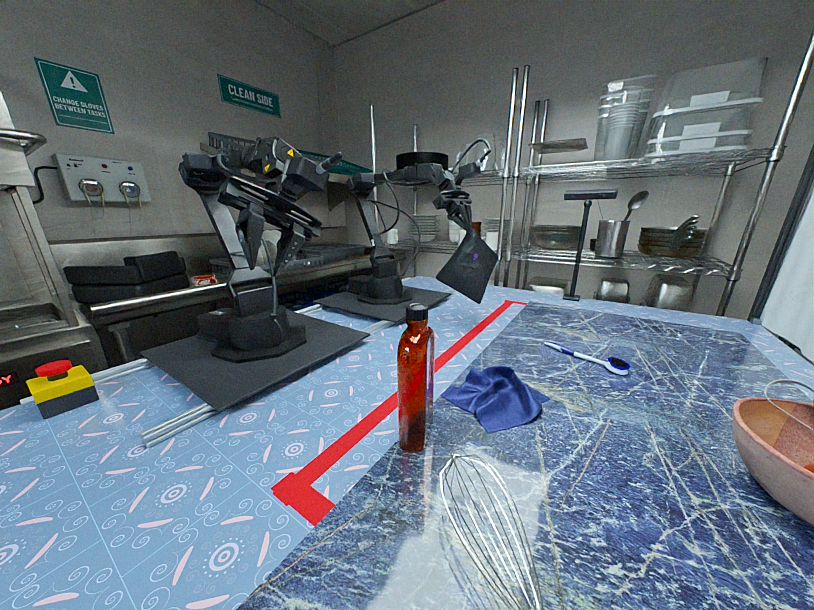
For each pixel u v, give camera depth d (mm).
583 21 1578
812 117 1260
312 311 1016
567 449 432
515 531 321
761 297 911
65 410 513
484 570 260
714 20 1336
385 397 556
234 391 529
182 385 594
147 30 1538
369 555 299
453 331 865
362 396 559
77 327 1020
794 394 563
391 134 2382
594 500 356
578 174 1708
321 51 2383
